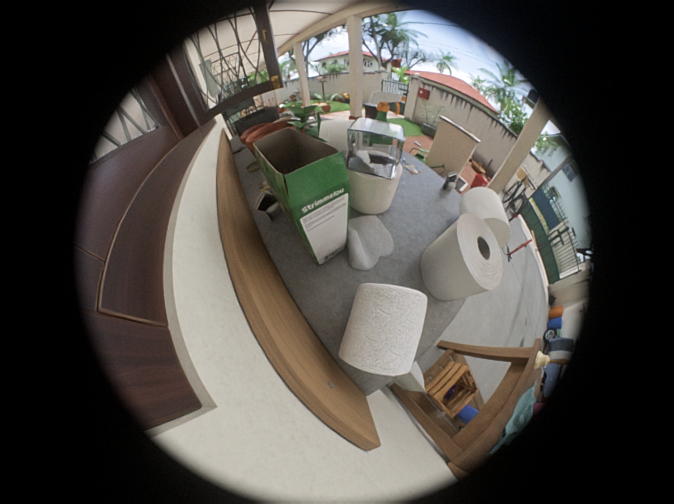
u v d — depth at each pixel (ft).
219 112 1.066
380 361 0.366
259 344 0.327
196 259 0.267
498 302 2.591
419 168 1.186
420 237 0.878
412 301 0.433
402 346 0.378
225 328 0.245
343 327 0.705
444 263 0.558
